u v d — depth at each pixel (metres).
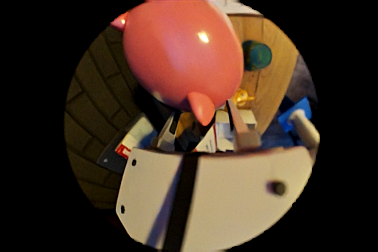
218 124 0.402
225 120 0.282
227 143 0.436
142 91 0.245
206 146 0.296
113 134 0.159
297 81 0.413
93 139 0.103
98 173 0.100
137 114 0.232
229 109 0.064
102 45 0.070
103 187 0.100
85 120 0.084
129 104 0.204
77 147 0.062
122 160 0.175
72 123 0.054
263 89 0.194
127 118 0.203
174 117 0.093
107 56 0.096
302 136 0.155
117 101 0.164
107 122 0.141
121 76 0.157
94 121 0.106
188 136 0.612
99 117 0.119
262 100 0.223
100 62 0.086
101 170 0.110
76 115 0.062
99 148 0.116
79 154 0.064
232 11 0.066
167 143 0.077
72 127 0.054
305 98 0.139
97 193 0.077
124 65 0.154
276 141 1.297
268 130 1.205
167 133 0.081
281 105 0.315
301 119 0.172
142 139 0.232
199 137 0.569
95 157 0.102
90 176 0.077
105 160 0.123
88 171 0.076
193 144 0.869
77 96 0.059
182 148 0.609
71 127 0.052
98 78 0.097
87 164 0.078
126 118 0.199
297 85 0.441
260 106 0.243
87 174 0.071
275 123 1.026
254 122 0.225
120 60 0.136
